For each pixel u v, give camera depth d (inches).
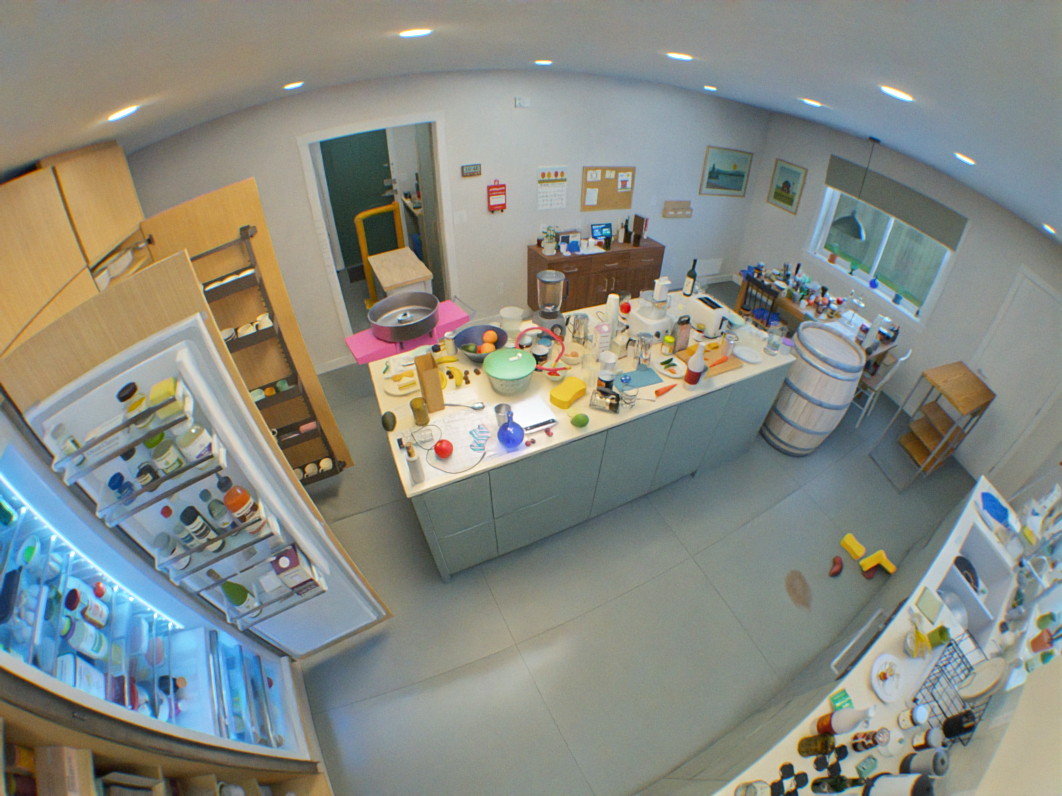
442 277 149.24
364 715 68.40
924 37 8.69
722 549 95.72
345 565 59.03
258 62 29.35
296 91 72.91
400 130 175.88
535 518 86.67
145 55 12.27
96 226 32.27
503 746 65.89
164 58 14.78
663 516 103.08
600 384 77.38
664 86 117.29
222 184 85.36
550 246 137.87
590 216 149.15
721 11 19.43
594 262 145.33
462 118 104.78
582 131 122.19
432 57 59.05
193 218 51.30
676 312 103.81
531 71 100.36
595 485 88.28
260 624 54.85
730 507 104.49
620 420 75.25
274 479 41.92
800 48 22.89
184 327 26.89
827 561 90.98
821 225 147.11
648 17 26.07
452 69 89.03
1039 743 8.75
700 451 101.45
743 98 105.52
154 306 24.96
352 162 177.24
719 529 99.82
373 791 57.60
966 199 77.64
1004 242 70.14
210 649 47.02
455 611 85.78
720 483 110.24
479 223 133.70
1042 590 35.48
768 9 15.82
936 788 24.61
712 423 94.09
